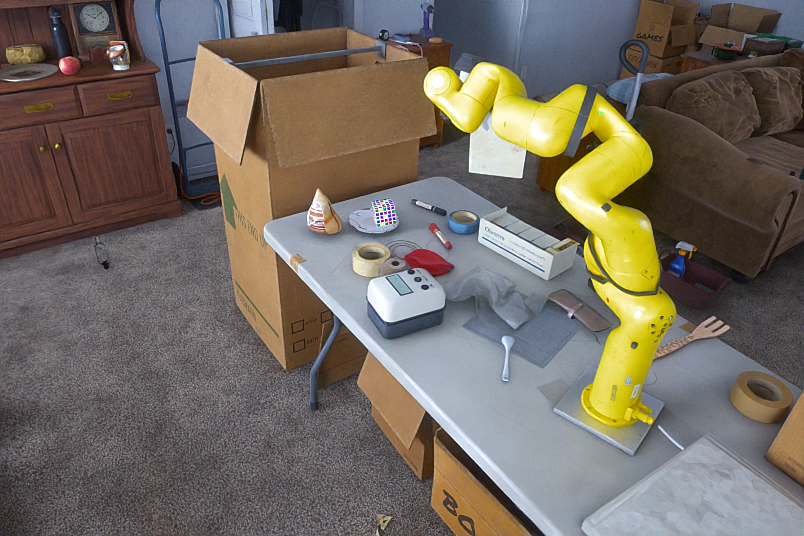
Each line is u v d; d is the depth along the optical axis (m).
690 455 1.132
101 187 3.021
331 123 1.852
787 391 1.271
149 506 1.838
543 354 1.410
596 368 1.360
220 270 2.942
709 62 3.920
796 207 2.909
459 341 1.439
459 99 1.185
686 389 1.333
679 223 3.191
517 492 1.095
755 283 3.062
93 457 1.981
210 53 1.977
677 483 1.077
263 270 2.213
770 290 3.019
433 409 1.268
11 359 2.349
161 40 3.046
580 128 0.960
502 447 1.174
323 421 2.163
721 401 1.305
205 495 1.889
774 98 3.389
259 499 1.887
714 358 1.426
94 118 2.841
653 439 1.207
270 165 1.869
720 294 2.866
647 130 3.078
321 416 2.182
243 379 2.325
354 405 2.240
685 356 1.428
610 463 1.152
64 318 2.579
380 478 1.969
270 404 2.224
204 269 2.942
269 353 2.462
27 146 2.728
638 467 1.146
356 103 1.889
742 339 2.672
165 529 1.778
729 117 3.208
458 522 1.764
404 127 2.005
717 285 2.912
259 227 2.105
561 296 1.564
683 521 1.011
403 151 2.162
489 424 1.223
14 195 2.796
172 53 3.332
